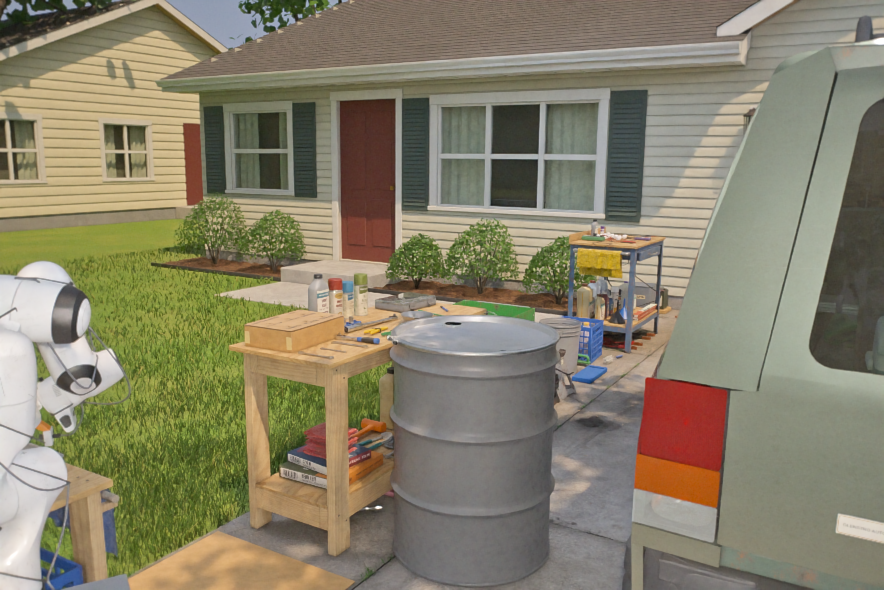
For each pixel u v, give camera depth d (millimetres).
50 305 1258
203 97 10716
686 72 7310
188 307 7439
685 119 7373
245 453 3781
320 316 3051
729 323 1329
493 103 8434
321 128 9703
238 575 2697
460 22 9855
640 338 6417
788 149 1279
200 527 2966
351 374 2873
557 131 8298
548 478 2778
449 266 7945
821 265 1250
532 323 2969
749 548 1353
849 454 1239
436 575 2684
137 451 3812
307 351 2822
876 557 1239
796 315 1270
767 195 1297
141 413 4313
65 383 1608
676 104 7405
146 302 7645
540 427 2650
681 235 7565
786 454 1294
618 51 7098
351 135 9552
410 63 8277
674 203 7552
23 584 1297
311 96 9707
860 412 1220
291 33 11774
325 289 3221
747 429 1324
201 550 2866
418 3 11918
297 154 9934
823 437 1257
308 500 2873
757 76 6981
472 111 8769
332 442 2761
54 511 2113
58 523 2181
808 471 1278
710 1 8150
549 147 8392
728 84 7122
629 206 7771
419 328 2955
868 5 6449
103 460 3650
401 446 2730
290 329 2807
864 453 1226
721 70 7133
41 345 1633
